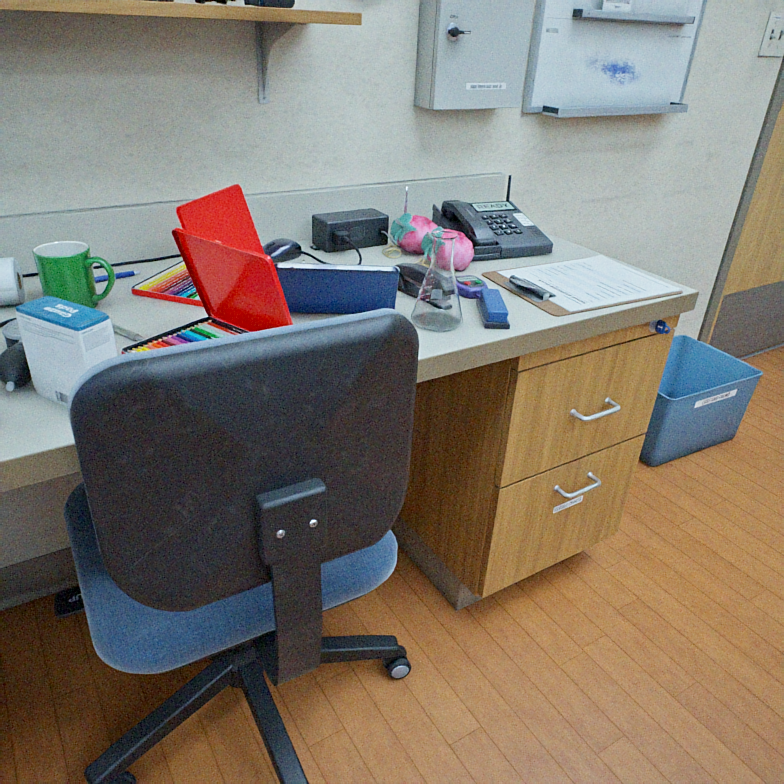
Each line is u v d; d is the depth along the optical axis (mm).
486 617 1502
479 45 1381
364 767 1191
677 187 2050
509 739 1250
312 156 1379
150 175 1229
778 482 2009
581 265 1358
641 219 2028
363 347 717
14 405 802
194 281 988
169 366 623
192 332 974
